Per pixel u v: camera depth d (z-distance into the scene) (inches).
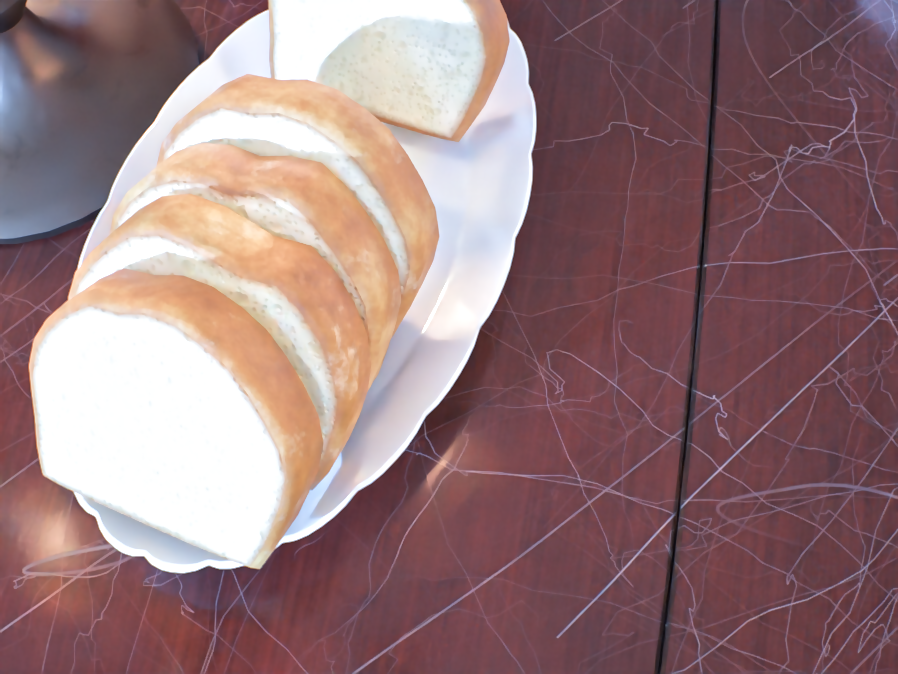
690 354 14.81
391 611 13.16
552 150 16.18
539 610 13.22
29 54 14.95
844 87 17.00
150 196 12.27
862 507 13.91
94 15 16.38
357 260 12.09
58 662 12.64
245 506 11.33
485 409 14.36
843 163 16.32
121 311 10.74
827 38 17.46
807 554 13.61
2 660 12.60
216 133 12.67
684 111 16.61
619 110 16.56
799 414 14.47
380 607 13.17
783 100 16.81
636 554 13.57
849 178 16.20
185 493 11.49
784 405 14.52
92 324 10.91
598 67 16.92
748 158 16.27
